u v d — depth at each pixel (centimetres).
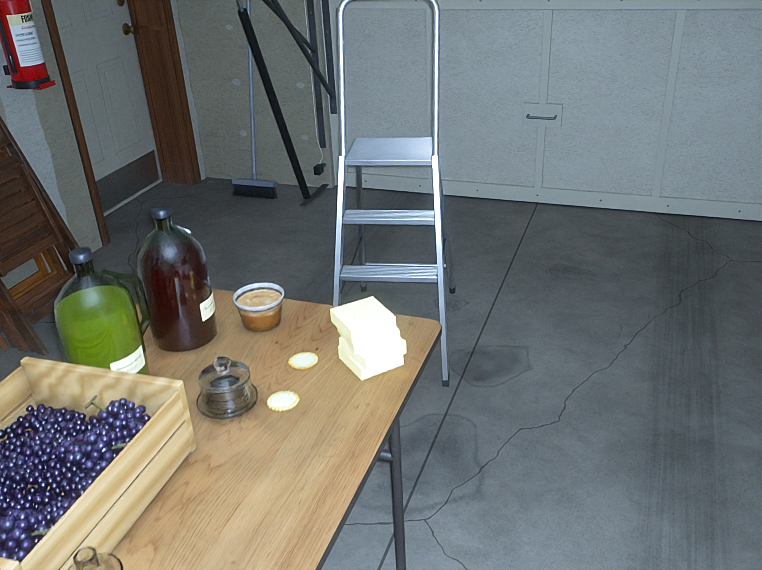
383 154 267.9
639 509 220.9
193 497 129.0
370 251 378.5
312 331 173.9
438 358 292.9
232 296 190.3
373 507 226.0
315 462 135.1
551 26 375.6
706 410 258.7
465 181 429.6
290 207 433.6
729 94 365.3
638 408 261.1
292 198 445.6
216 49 440.3
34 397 144.8
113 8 418.3
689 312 314.3
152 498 127.8
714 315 311.4
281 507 125.9
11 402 139.6
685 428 251.0
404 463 242.0
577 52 379.0
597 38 373.0
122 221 426.4
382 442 139.3
